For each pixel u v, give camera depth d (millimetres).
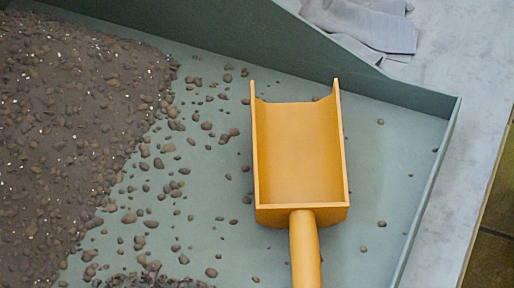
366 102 1012
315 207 875
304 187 929
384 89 1000
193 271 883
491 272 1934
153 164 959
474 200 942
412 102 998
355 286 875
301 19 974
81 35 992
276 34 1001
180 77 1032
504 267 1943
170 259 891
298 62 1018
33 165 895
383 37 1065
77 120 938
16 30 940
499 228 2001
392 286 834
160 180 947
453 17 1099
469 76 1043
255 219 896
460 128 998
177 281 858
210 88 1023
